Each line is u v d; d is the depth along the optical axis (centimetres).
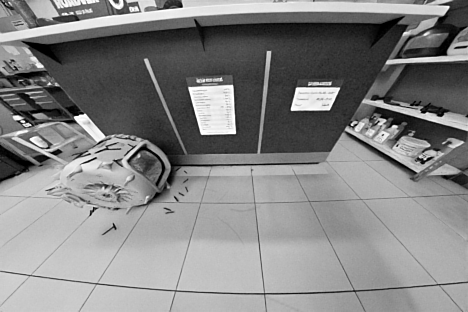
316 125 82.4
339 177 98.2
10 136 97.2
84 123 89.7
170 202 84.0
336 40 51.9
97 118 79.4
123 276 50.7
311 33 50.6
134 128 85.1
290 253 57.4
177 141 93.1
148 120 80.7
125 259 56.1
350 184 91.5
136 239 63.8
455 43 70.0
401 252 54.2
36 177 107.0
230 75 62.6
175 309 43.0
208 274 51.8
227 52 55.9
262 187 93.2
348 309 41.3
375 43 50.6
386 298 42.7
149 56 56.6
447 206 71.4
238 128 84.9
